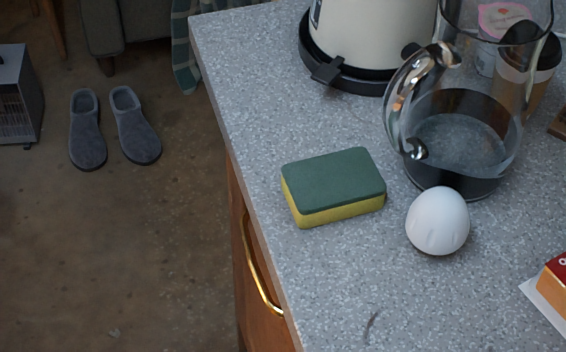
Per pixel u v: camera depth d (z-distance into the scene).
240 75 0.919
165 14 2.086
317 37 0.899
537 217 0.787
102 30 2.038
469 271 0.744
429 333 0.701
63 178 1.997
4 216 1.916
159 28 2.120
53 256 1.841
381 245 0.763
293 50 0.950
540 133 0.864
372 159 0.794
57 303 1.758
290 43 0.958
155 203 1.947
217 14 0.994
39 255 1.842
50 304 1.756
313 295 0.725
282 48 0.952
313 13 0.894
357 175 0.779
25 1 2.472
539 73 0.797
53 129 2.109
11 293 1.773
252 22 0.984
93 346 1.689
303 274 0.740
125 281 1.798
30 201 1.947
